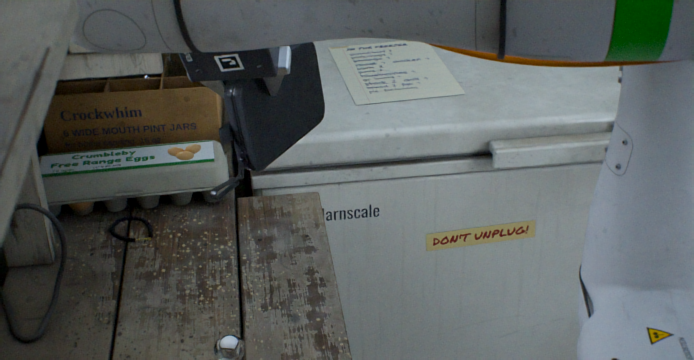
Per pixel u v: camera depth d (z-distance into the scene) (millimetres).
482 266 1721
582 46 598
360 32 633
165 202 1485
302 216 1442
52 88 406
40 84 382
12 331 1204
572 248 1727
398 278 1710
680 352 801
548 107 1619
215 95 1570
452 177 1620
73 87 1643
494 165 1565
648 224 859
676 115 812
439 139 1572
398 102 1646
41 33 422
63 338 1200
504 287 1751
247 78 925
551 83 1704
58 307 1256
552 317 1802
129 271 1324
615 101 1635
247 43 641
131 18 626
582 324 933
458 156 1616
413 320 1762
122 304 1259
